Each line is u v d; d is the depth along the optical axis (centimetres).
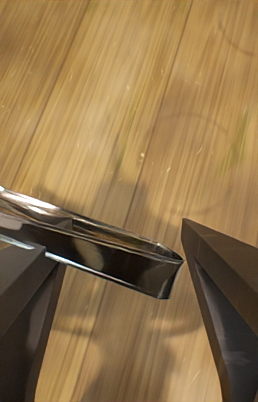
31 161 35.6
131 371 28.6
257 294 7.8
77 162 35.2
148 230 32.4
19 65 39.7
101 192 33.9
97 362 29.0
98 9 41.7
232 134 35.1
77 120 36.8
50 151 35.8
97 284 31.1
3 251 10.5
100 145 35.6
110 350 29.2
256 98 36.2
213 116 35.9
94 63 39.1
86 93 37.9
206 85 37.2
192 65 38.1
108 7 41.7
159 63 38.5
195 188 33.4
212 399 27.5
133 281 12.4
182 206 32.9
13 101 38.2
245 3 40.5
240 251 10.3
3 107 38.0
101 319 30.1
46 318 11.4
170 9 41.0
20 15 42.2
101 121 36.6
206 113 36.0
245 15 39.9
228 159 34.2
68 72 38.9
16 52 40.4
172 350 28.9
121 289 30.8
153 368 28.5
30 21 41.8
